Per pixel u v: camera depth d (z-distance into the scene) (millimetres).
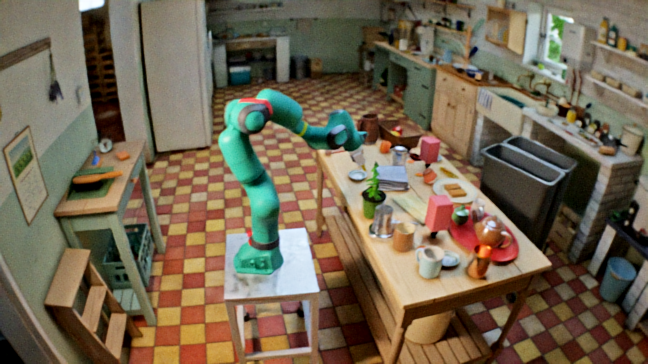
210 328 2056
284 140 4412
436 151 2005
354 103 5681
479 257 1268
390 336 1830
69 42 1713
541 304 2153
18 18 1109
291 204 3230
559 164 2154
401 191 1881
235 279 1555
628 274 2048
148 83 3663
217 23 6385
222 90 6359
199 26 3509
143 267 2256
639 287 1835
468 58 4069
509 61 3684
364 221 1656
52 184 1538
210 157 4019
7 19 1020
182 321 2084
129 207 3139
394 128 2454
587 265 2441
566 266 2458
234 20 6431
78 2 1768
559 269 2436
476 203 1659
